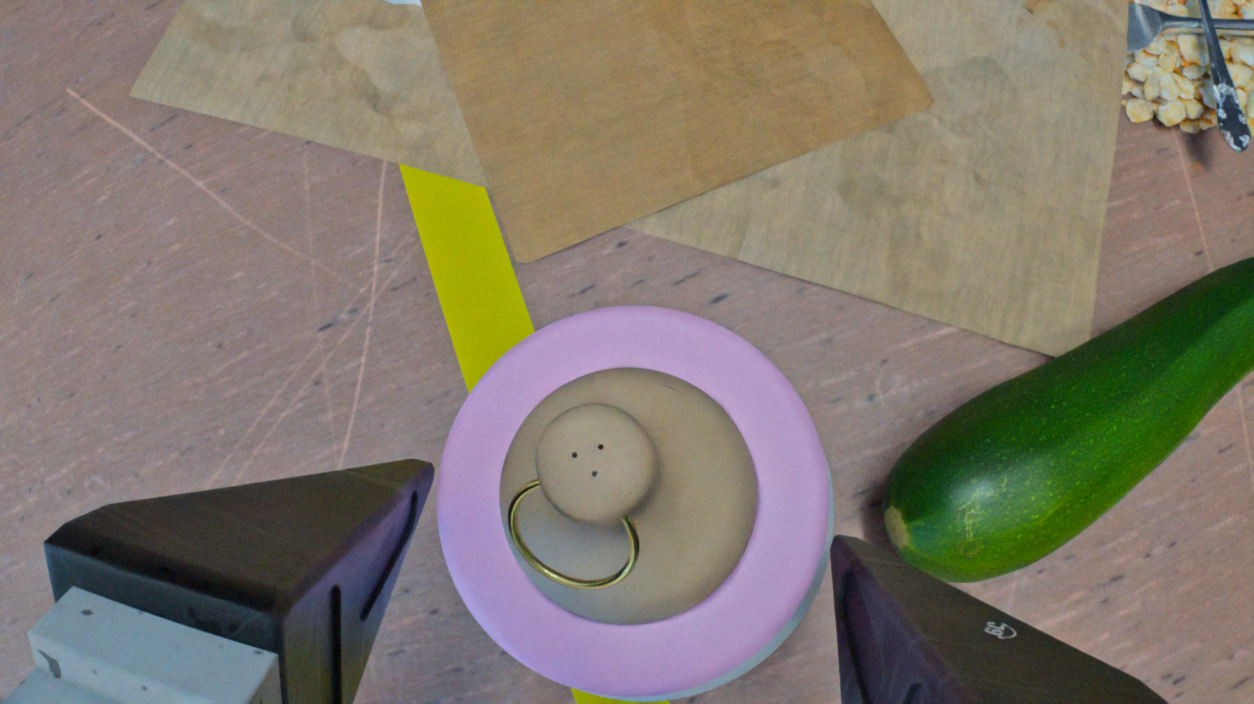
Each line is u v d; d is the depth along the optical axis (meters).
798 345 0.269
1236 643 0.228
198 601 0.066
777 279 0.275
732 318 0.273
